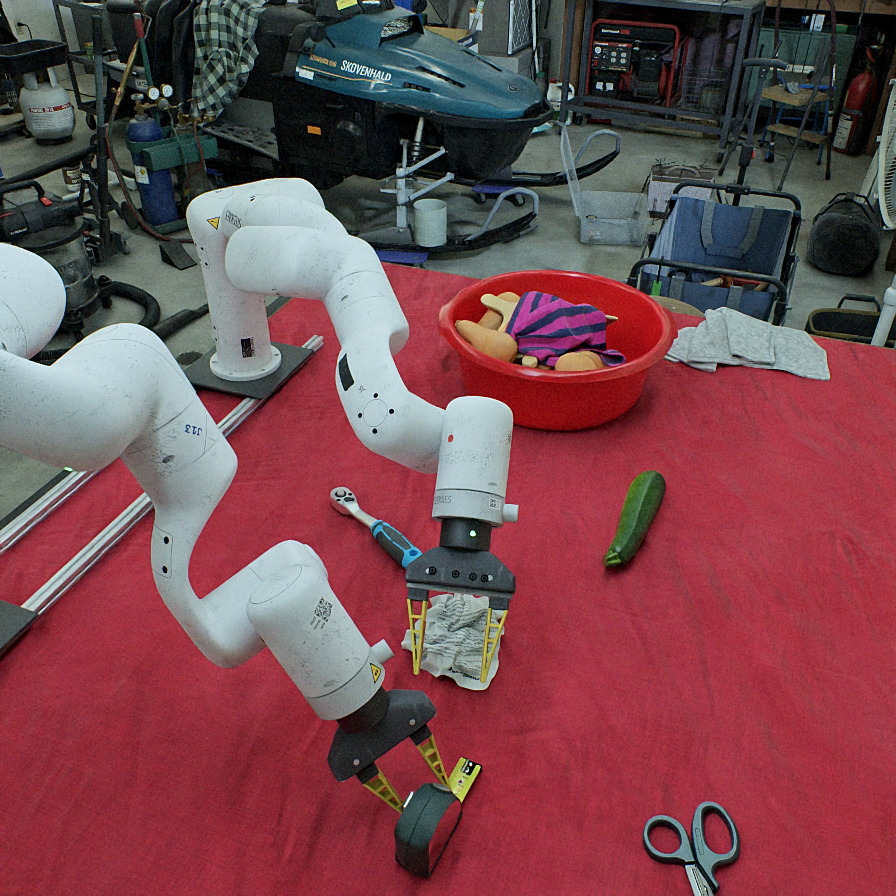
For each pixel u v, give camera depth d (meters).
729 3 4.922
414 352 1.617
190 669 1.005
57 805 0.864
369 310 0.985
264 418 1.433
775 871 0.814
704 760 0.911
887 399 1.493
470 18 5.997
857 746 0.926
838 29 5.383
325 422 1.425
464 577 0.860
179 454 0.721
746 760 0.911
